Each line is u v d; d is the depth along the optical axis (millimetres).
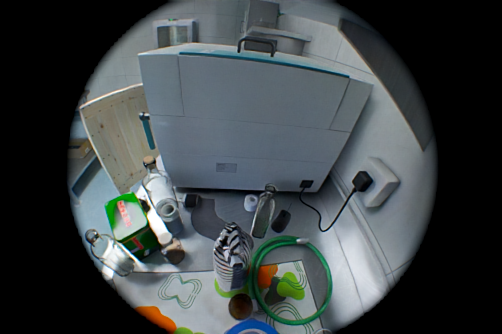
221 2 1839
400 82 171
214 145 424
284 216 485
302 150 452
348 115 387
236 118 378
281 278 372
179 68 299
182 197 520
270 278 370
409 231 266
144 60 281
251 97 348
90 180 1549
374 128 378
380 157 358
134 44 2051
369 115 394
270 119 385
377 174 321
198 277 351
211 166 471
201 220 462
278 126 398
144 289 309
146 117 481
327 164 493
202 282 345
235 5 1880
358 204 420
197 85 324
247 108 364
